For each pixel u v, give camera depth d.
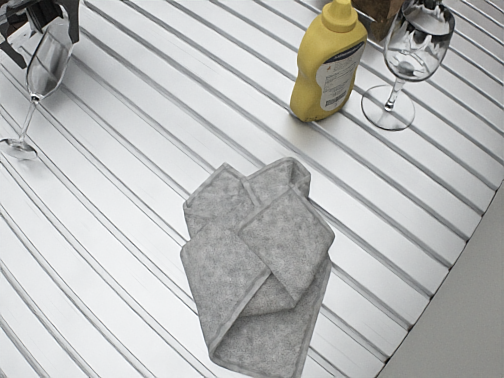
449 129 0.596
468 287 0.385
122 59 0.657
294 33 0.671
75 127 0.596
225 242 0.494
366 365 0.462
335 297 0.496
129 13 0.695
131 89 0.624
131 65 0.648
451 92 0.626
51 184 0.557
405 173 0.565
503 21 0.704
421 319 0.468
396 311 0.488
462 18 0.708
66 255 0.515
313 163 0.580
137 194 0.551
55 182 0.559
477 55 0.662
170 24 0.681
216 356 0.458
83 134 0.591
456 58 0.657
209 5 0.700
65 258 0.514
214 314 0.457
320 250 0.486
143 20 0.686
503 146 0.586
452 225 0.535
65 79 0.634
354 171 0.566
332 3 0.448
